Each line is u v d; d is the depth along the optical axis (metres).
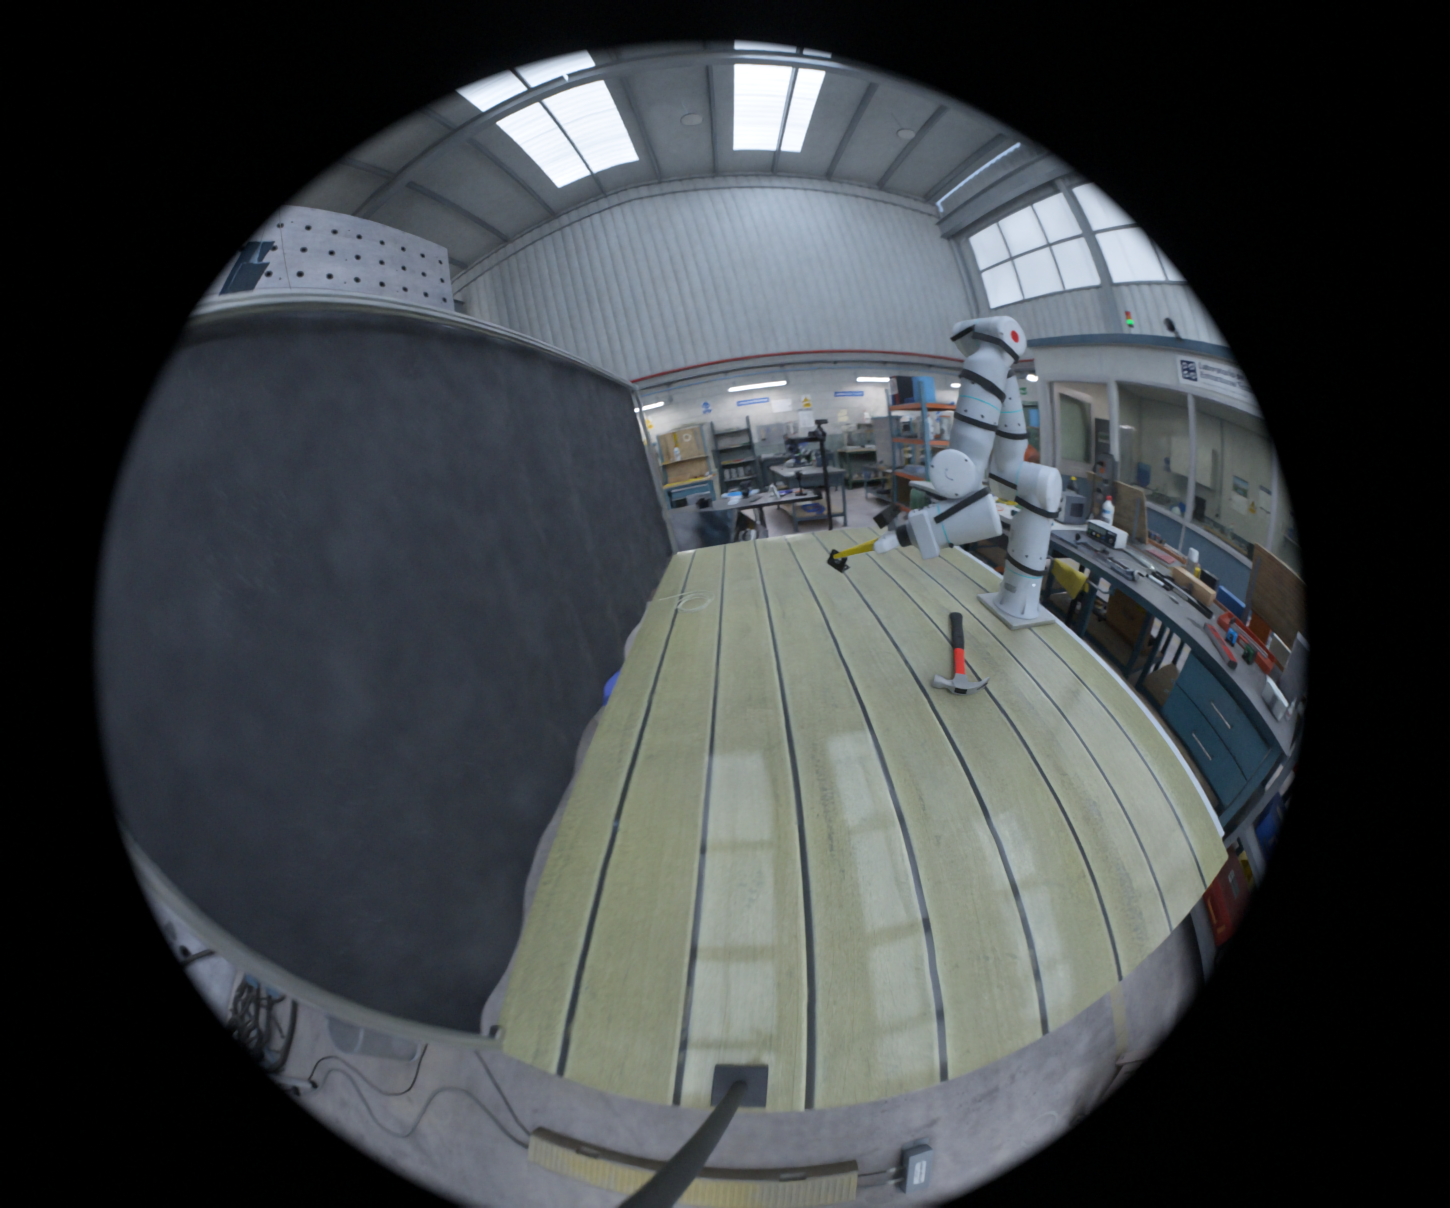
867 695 0.664
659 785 0.592
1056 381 1.644
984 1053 0.100
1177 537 0.828
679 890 0.419
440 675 0.379
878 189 2.211
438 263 2.131
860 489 6.354
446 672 0.389
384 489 0.282
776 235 3.731
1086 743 0.373
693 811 0.533
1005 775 0.414
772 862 0.431
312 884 0.129
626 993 0.292
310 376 0.127
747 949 0.329
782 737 0.629
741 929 0.355
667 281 4.634
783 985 0.278
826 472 3.146
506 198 2.012
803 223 3.415
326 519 0.208
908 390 2.236
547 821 0.546
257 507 0.116
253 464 0.098
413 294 2.043
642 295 4.861
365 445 0.240
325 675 0.209
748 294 4.753
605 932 0.372
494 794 0.443
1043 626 0.672
